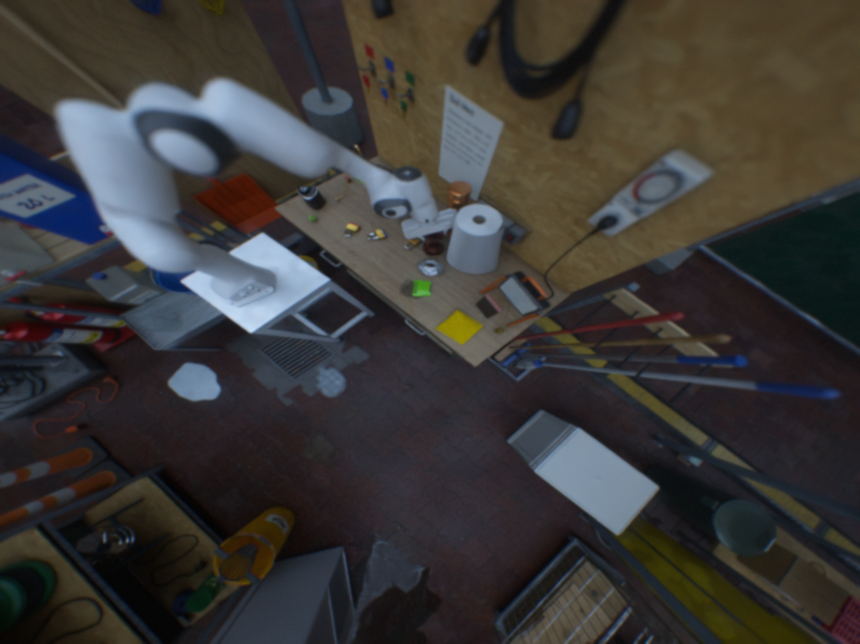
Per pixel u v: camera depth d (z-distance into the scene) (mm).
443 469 1566
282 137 407
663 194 437
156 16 778
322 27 2393
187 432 1517
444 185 906
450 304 911
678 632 1451
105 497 1396
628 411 1733
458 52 506
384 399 1640
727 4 280
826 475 1726
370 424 1599
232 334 1670
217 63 940
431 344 1747
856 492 1712
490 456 1603
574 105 396
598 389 1755
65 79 776
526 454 1381
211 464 1486
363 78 696
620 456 1659
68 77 776
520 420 1669
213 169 385
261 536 1196
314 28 2382
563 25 378
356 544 1443
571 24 372
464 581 1437
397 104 732
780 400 1830
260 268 820
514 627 1297
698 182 398
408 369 1696
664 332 758
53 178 744
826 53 267
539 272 964
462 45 491
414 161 906
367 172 613
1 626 827
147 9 732
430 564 1446
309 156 447
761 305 2008
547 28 392
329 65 2286
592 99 427
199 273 857
